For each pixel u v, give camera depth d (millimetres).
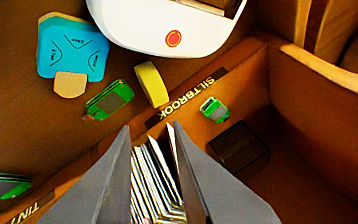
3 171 249
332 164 315
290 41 257
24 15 159
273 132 465
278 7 236
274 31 274
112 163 86
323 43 331
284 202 382
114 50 216
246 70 284
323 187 371
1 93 189
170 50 167
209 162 83
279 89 322
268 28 281
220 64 283
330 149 292
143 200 238
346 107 212
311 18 299
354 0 287
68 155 283
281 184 402
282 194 391
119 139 104
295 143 399
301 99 281
